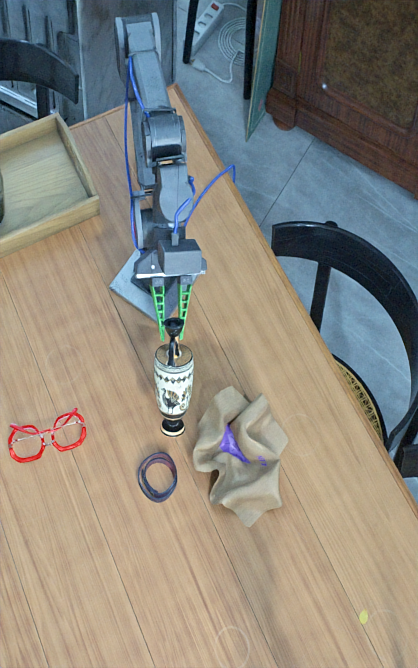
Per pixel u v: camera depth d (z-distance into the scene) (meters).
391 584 1.668
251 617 1.625
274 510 1.727
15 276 1.965
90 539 1.683
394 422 2.747
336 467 1.778
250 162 3.236
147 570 1.659
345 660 1.597
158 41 1.789
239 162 3.233
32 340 1.888
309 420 1.826
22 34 2.695
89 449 1.772
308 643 1.608
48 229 2.006
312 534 1.707
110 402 1.825
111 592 1.636
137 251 2.000
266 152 3.263
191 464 1.766
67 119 2.837
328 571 1.674
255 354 1.896
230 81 3.425
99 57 2.709
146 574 1.655
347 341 2.882
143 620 1.614
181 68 3.452
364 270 2.076
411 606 1.650
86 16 2.560
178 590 1.643
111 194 2.090
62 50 2.673
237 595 1.644
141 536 1.690
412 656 1.606
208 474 1.757
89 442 1.779
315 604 1.643
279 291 1.978
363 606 1.645
